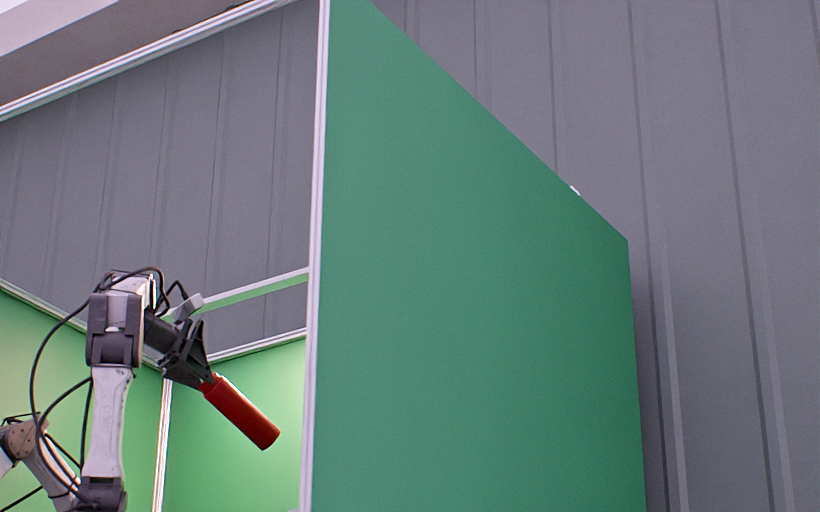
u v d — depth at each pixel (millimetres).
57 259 4783
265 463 3753
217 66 4710
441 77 2831
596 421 3033
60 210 4869
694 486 3214
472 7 4171
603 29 3868
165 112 4752
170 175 4628
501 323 2784
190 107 4705
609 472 3023
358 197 2460
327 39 2519
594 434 3008
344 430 2252
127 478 3829
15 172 5089
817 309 3214
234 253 4324
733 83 3560
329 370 2259
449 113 2821
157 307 2960
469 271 2728
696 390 3302
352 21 2593
